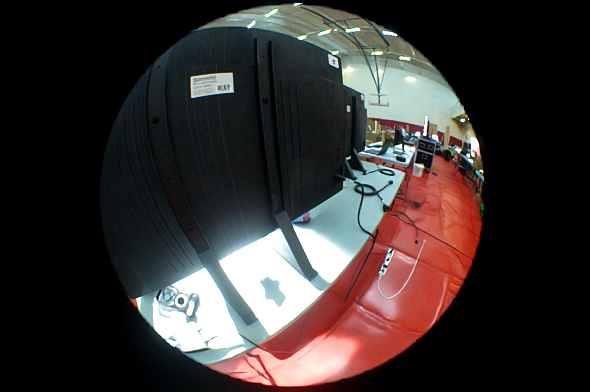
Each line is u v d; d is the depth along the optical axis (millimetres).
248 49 203
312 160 395
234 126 230
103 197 84
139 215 155
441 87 7393
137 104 96
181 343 128
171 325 179
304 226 560
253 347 194
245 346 191
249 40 190
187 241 234
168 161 172
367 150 1692
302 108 310
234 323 243
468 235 905
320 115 356
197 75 147
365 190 782
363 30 5846
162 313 201
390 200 670
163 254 200
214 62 179
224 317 254
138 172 140
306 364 443
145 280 168
